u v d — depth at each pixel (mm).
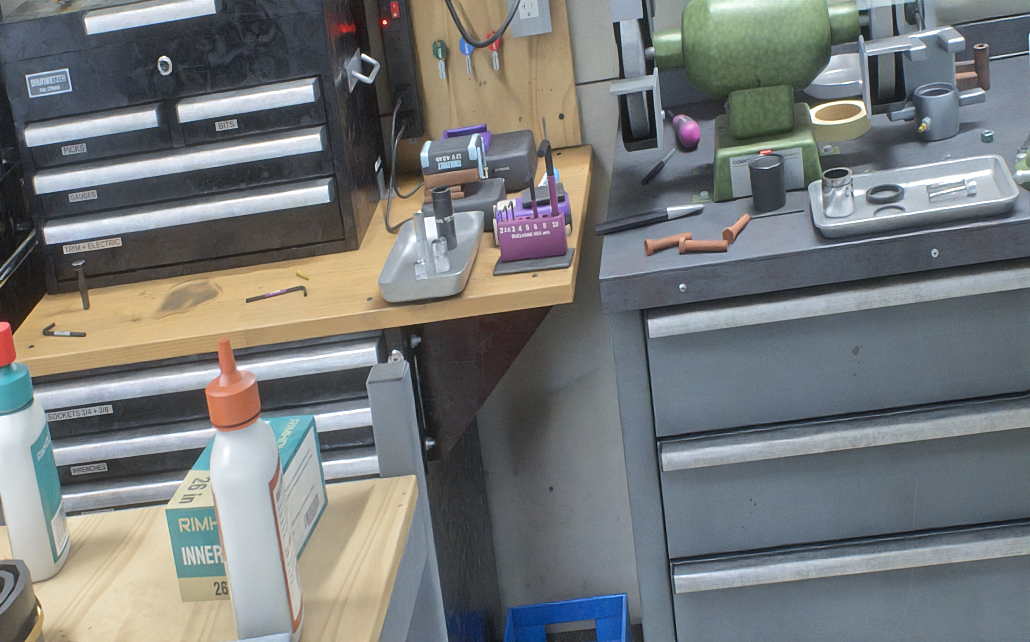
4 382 1074
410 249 2894
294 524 1062
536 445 3417
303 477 1081
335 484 1141
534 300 2704
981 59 2934
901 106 2683
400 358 2764
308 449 1092
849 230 2518
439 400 2867
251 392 954
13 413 1079
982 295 2543
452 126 3236
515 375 3381
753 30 2674
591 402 3379
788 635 2728
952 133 2790
